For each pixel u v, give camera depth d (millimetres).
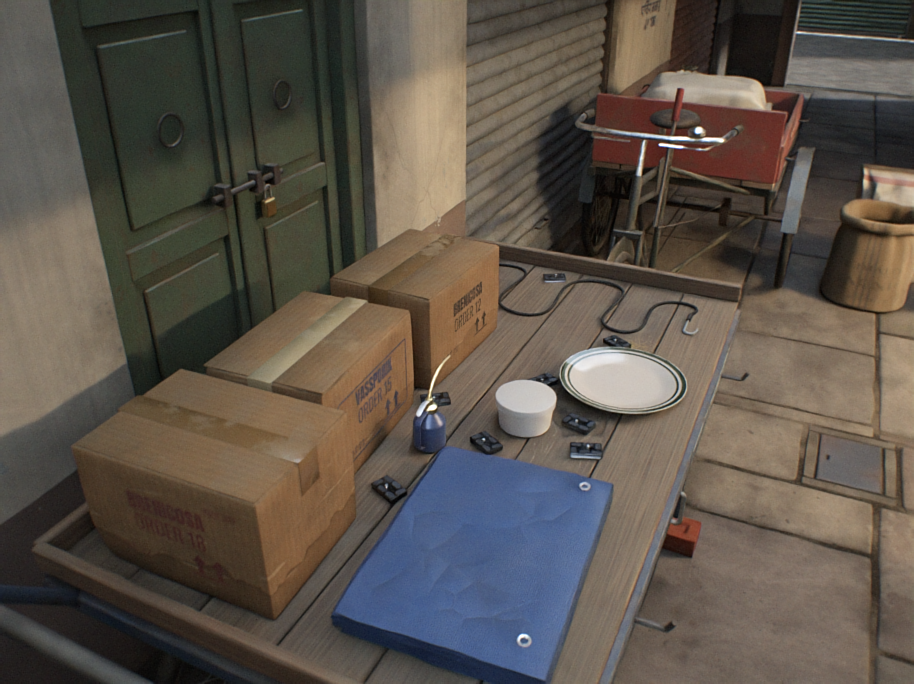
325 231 2349
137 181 1645
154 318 1773
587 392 1665
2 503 1393
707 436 2921
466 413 1627
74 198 1402
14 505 1418
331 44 2135
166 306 1800
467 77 2913
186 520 1119
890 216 3872
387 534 1245
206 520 1100
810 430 2952
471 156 3090
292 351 1404
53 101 1321
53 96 1319
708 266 4310
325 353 1398
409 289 1633
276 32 1945
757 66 8877
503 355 1836
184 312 1858
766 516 2527
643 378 1718
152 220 1706
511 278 2217
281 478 1096
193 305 1882
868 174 4046
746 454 2822
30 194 1319
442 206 2812
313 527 1201
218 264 1933
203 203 1853
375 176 2347
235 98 1834
